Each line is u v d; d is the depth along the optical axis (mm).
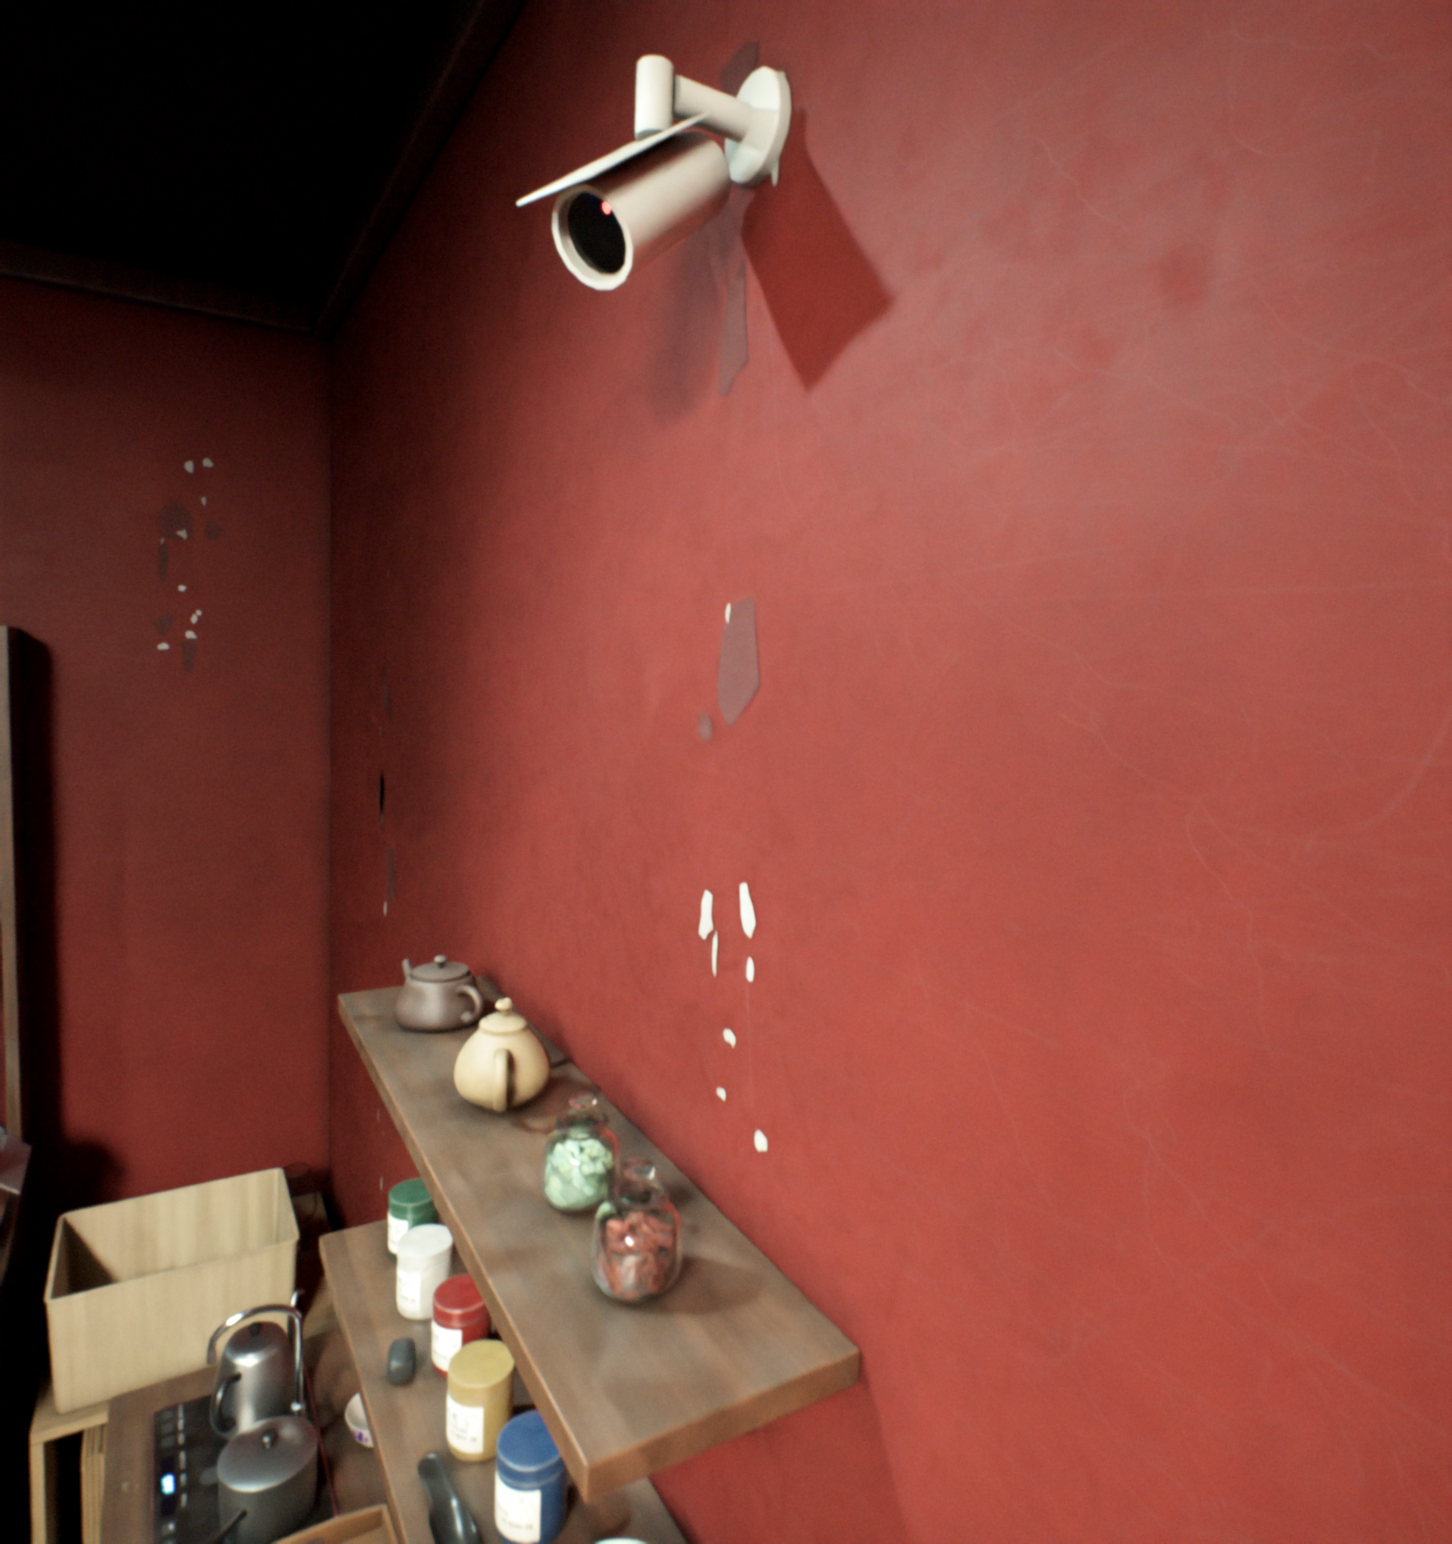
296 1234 1866
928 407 523
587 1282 635
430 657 1477
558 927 1017
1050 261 451
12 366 1956
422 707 1526
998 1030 485
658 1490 827
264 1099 2332
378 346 1788
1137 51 410
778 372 648
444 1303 947
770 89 632
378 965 1857
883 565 557
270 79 1346
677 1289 631
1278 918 363
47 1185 2117
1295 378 355
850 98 578
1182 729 396
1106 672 427
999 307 479
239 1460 1330
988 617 487
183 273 2053
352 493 2039
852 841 585
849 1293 593
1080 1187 443
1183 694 395
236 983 2276
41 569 2011
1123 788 420
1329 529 345
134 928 2158
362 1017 1085
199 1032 2245
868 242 565
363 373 1917
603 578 905
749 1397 541
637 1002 851
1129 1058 419
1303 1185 356
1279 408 360
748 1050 691
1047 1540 462
